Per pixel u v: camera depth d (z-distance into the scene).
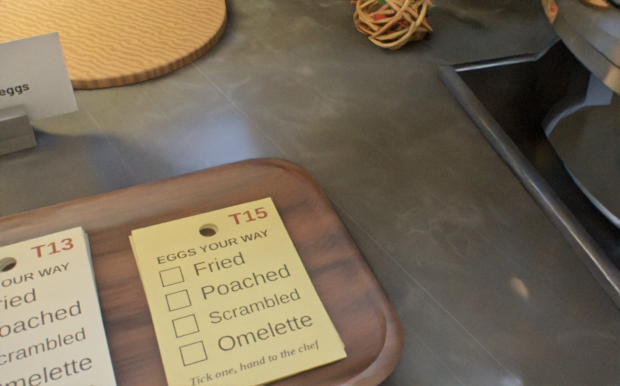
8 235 0.327
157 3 0.525
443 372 0.285
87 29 0.493
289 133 0.412
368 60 0.477
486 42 0.496
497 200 0.367
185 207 0.347
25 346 0.278
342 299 0.301
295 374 0.273
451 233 0.348
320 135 0.410
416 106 0.434
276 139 0.407
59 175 0.381
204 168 0.386
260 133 0.412
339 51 0.486
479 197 0.368
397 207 0.362
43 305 0.294
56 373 0.268
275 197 0.353
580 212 0.349
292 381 0.269
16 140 0.393
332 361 0.276
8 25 0.498
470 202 0.365
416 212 0.359
